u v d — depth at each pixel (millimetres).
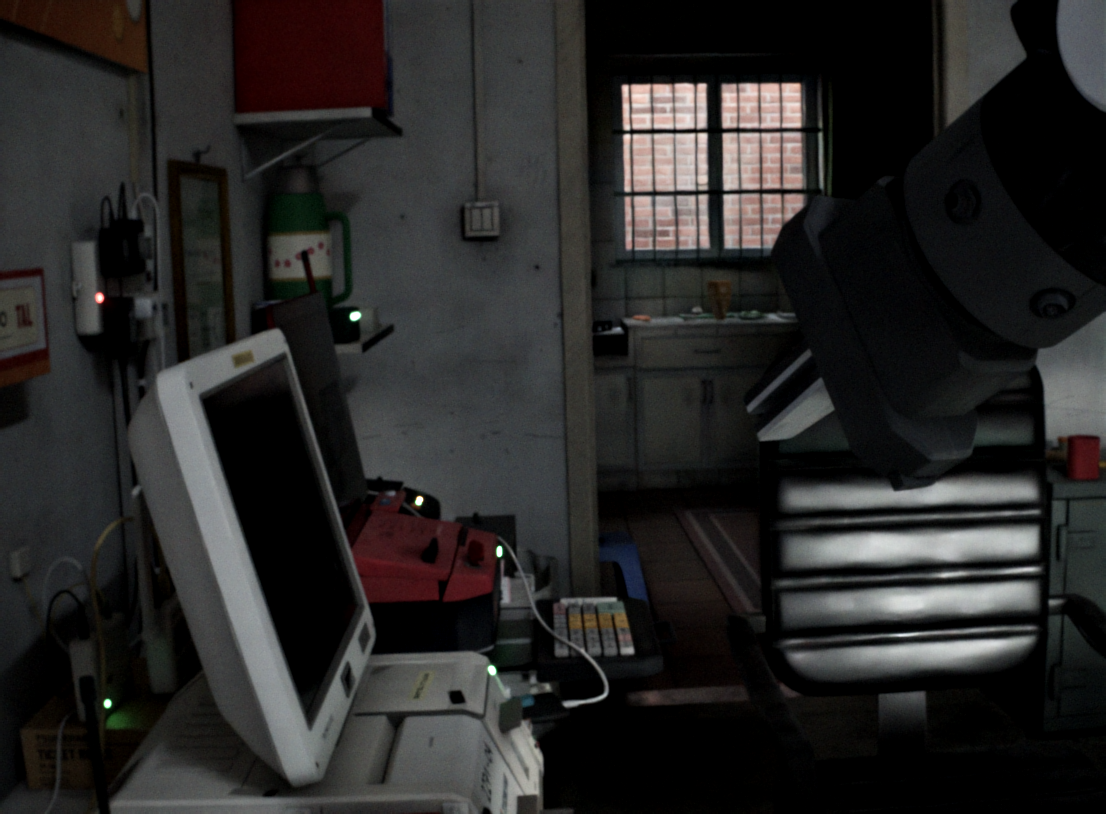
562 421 3507
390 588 1509
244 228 2503
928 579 2106
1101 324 3603
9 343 1192
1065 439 3463
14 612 1323
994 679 2117
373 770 981
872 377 512
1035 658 2122
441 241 3398
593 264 7015
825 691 2092
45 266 1444
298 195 2576
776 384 571
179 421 845
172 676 1321
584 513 3541
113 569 1662
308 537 1091
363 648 1165
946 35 3420
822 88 6979
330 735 967
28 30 1376
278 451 1067
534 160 3385
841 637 2094
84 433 1570
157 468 859
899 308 501
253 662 877
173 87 1990
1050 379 3615
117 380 1707
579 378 3480
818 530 2083
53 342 1468
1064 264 441
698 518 5966
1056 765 1964
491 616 1559
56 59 1469
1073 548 3197
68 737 1250
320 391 1647
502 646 1668
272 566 953
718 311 6736
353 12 2407
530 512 3539
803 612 2081
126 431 1741
